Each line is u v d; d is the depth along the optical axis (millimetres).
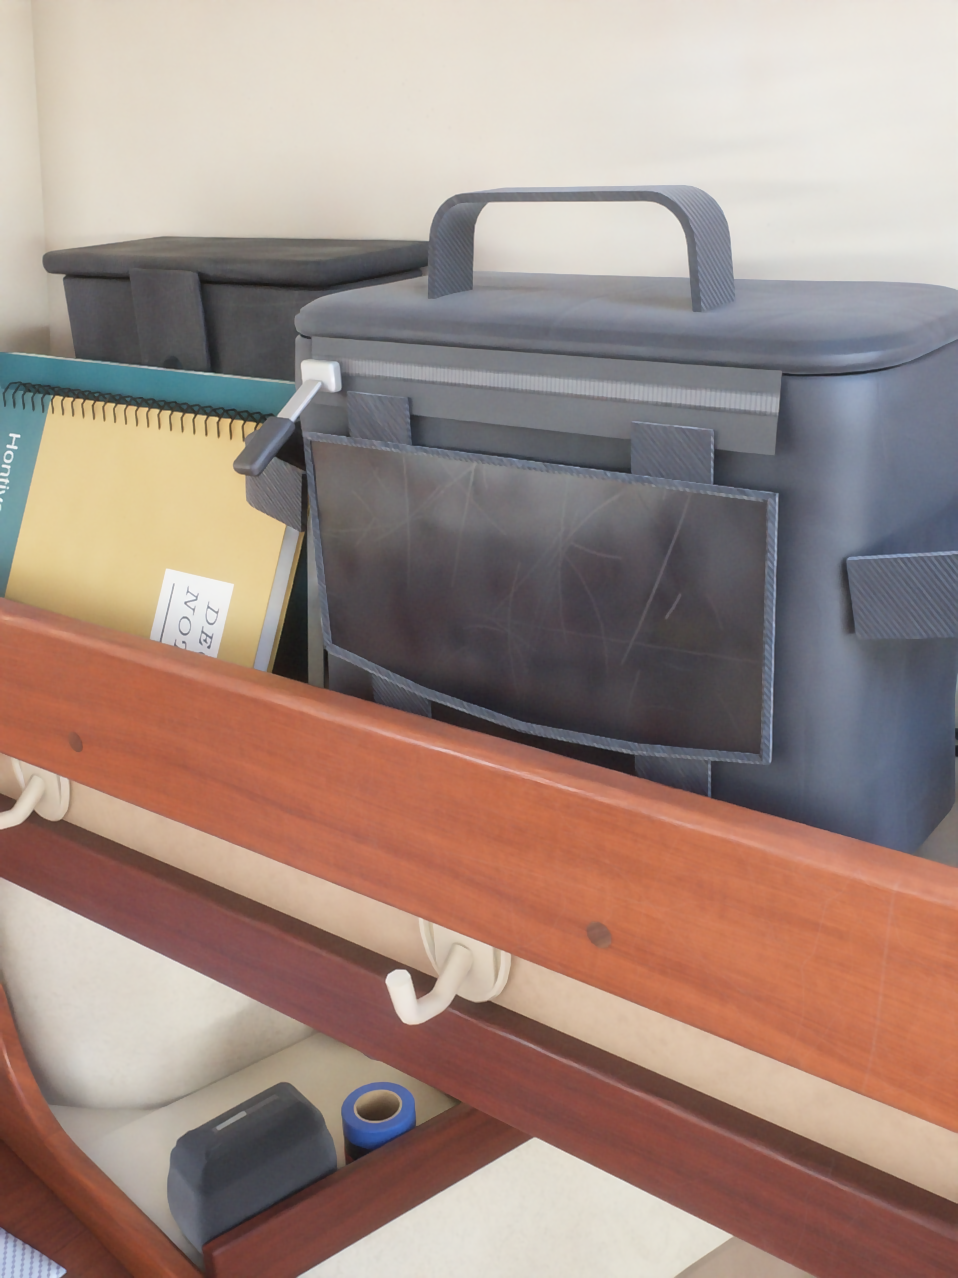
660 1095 547
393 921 634
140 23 785
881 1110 495
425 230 707
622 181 629
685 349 410
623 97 615
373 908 640
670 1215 1308
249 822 564
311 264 629
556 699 474
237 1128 1102
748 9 569
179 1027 1276
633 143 620
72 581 692
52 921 1230
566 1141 587
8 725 660
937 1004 387
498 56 648
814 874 398
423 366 472
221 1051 1312
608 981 464
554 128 642
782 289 459
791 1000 418
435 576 489
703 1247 1319
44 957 1247
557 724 479
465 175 681
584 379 433
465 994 611
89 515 691
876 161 556
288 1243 1097
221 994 1294
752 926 418
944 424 429
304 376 496
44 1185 1242
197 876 724
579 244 654
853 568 404
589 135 632
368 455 494
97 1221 1166
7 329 905
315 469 513
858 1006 404
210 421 649
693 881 427
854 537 406
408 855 508
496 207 676
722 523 412
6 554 726
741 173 593
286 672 674
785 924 410
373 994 638
